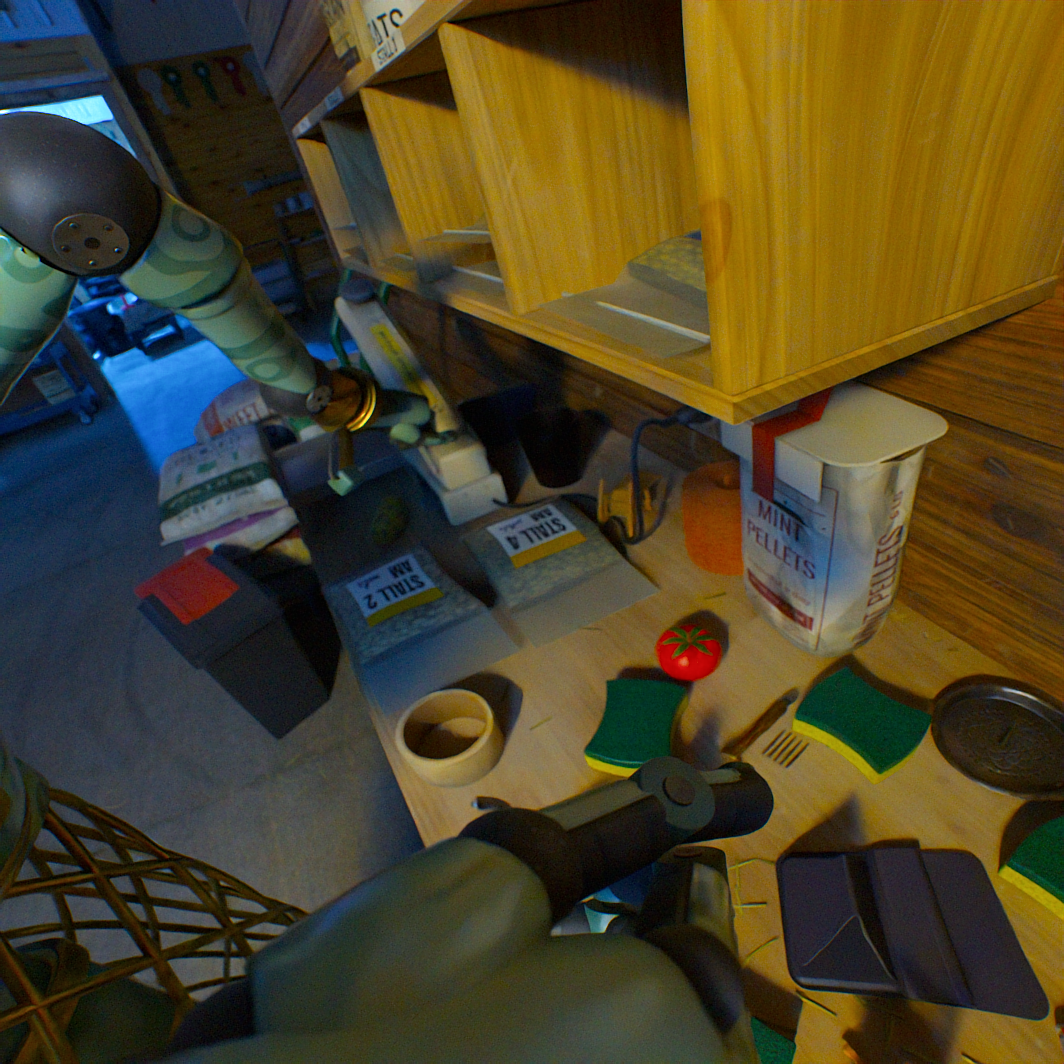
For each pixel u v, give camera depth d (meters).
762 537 0.523
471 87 0.343
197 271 0.300
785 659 0.553
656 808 0.090
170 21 5.003
